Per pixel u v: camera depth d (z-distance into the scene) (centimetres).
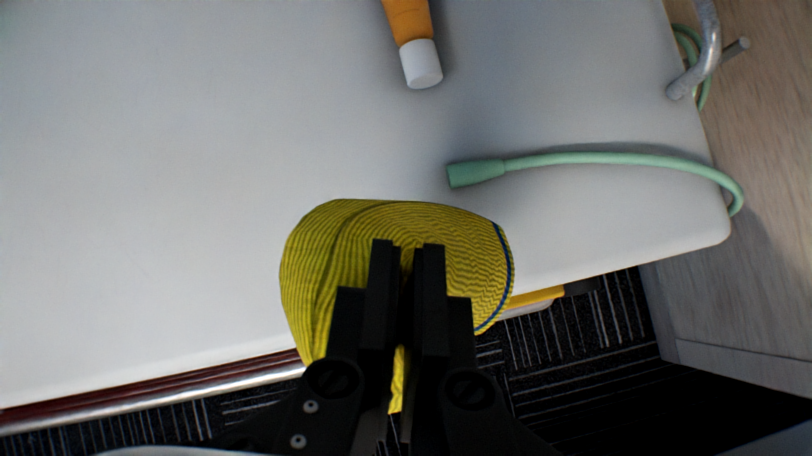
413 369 12.3
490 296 23.9
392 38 35.5
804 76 65.5
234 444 10.5
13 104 35.6
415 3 33.6
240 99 35.3
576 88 35.0
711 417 128.7
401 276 15.0
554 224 34.1
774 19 68.1
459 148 34.7
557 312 132.0
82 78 35.7
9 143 35.3
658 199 34.2
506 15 35.6
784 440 105.9
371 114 35.0
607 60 35.1
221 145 35.0
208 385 41.9
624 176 34.4
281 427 10.5
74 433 130.9
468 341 13.5
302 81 35.3
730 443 127.9
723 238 34.3
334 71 35.4
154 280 34.2
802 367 77.5
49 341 33.9
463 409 11.2
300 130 35.0
